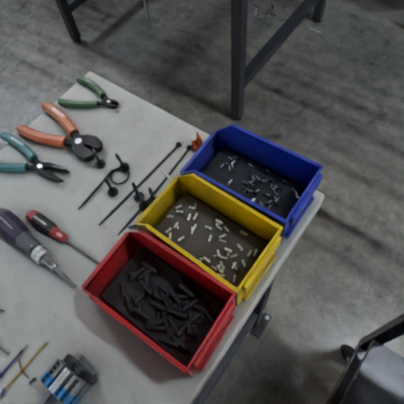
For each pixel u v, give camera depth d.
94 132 0.710
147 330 0.508
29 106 2.020
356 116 1.766
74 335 0.527
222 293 0.487
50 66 2.164
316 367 1.263
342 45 2.010
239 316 0.517
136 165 0.662
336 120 1.766
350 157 1.658
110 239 0.595
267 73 1.963
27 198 0.650
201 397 1.077
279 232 0.491
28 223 0.625
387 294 1.356
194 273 0.497
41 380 0.461
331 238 1.482
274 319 1.353
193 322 0.503
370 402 0.941
